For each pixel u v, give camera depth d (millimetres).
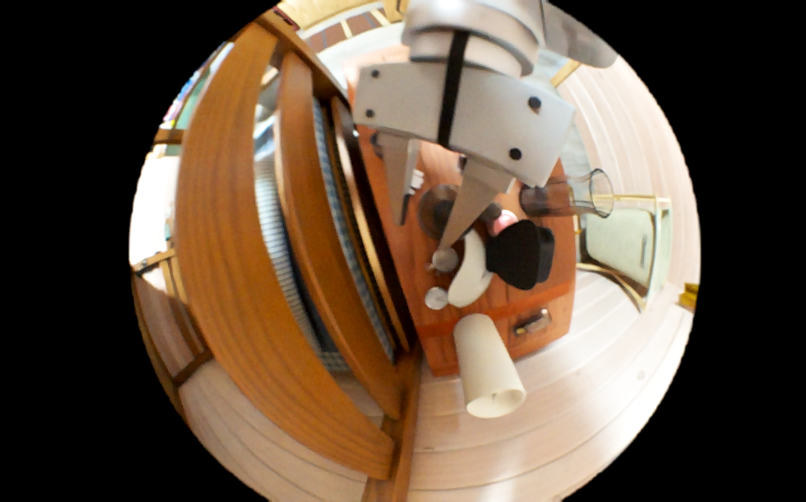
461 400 383
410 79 61
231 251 100
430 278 383
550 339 395
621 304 356
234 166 100
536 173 62
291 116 189
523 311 381
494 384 193
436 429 305
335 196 439
